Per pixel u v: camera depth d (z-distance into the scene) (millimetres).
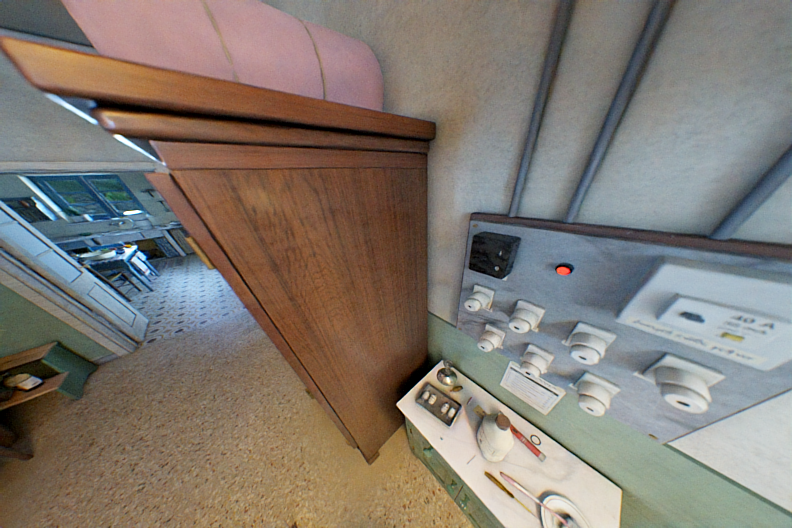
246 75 342
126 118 203
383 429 1037
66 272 1724
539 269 404
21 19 1018
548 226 378
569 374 463
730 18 204
